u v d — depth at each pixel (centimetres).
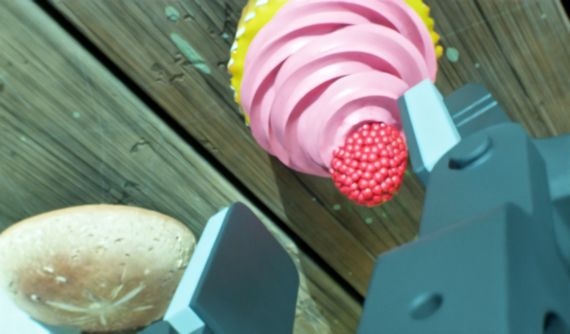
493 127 7.1
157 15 19.4
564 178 6.3
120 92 20.9
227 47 20.4
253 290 10.7
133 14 19.3
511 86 23.0
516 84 23.0
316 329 30.1
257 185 24.1
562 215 6.2
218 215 12.0
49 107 20.8
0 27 19.0
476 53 21.9
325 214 25.5
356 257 27.4
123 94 20.9
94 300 22.3
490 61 22.2
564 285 5.0
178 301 9.4
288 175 24.0
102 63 20.5
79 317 23.0
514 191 5.7
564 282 5.1
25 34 19.2
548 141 7.1
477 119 8.9
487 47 21.8
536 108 23.8
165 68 20.5
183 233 22.7
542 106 23.8
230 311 9.6
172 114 21.6
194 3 19.3
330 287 28.4
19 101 20.5
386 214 26.0
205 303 9.2
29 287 21.5
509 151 6.4
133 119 21.6
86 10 19.0
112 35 19.6
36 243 20.7
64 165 22.3
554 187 6.3
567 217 6.2
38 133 21.4
